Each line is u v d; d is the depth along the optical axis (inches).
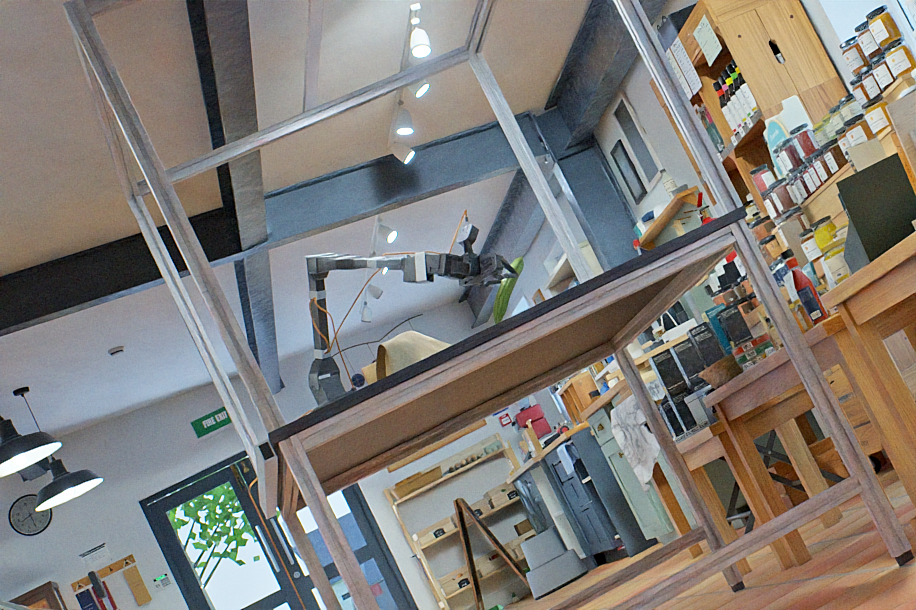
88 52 143.43
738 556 148.35
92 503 547.02
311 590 560.84
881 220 139.69
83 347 437.24
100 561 543.69
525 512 579.09
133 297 406.04
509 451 545.05
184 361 507.43
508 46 327.11
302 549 195.21
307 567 194.91
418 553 551.02
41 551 540.39
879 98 187.04
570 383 475.92
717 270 324.36
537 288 508.74
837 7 250.41
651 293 179.27
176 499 556.72
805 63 252.03
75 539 543.52
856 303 149.31
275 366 515.83
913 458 154.94
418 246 476.52
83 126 279.54
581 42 339.00
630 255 380.41
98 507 547.19
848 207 138.92
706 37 255.29
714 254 161.64
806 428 319.38
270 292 410.87
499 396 204.78
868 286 145.25
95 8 144.39
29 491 543.32
